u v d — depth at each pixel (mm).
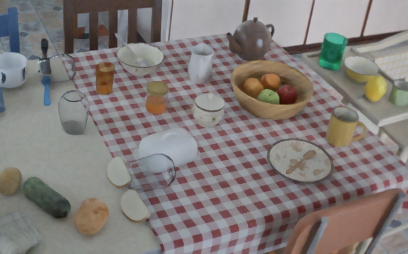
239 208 1495
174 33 3266
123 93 1888
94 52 2074
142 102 1855
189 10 3220
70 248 1350
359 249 2220
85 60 2031
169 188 1542
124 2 2205
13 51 2054
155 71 2012
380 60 2242
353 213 1427
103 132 1715
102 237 1386
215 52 2150
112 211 1460
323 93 1967
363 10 3735
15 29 2022
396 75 2340
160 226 1425
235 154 1678
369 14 3777
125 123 1759
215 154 1671
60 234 1383
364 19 3810
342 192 1565
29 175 1543
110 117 1777
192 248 1403
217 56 2128
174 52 2126
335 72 2089
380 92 1898
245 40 2062
